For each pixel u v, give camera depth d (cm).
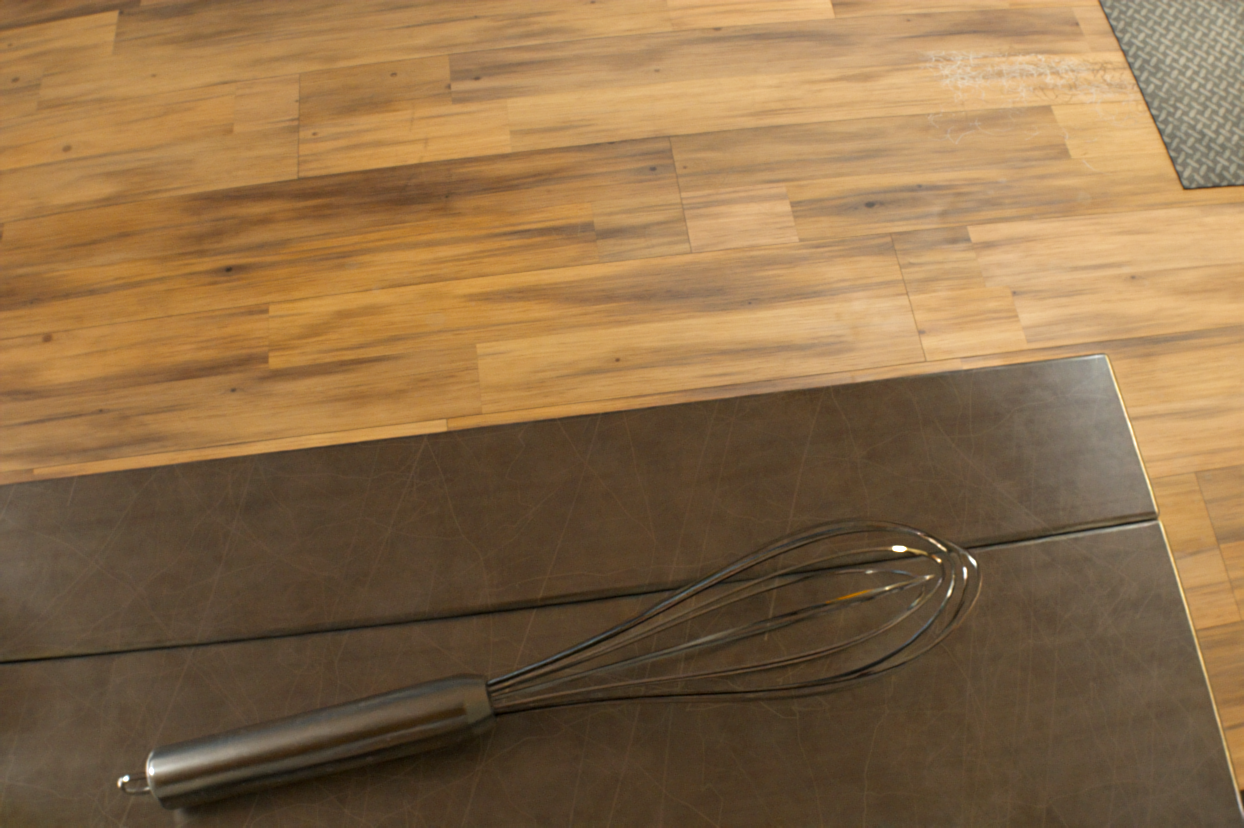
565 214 157.9
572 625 40.8
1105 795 38.2
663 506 42.8
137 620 40.7
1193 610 134.2
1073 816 37.9
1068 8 176.6
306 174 160.8
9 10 176.3
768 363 148.3
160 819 37.6
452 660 40.2
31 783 38.0
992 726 39.3
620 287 153.0
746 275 153.9
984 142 164.2
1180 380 147.8
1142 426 144.8
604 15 173.9
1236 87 169.1
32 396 145.6
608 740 39.1
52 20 174.9
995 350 149.4
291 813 37.9
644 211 158.2
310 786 38.3
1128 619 40.9
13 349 148.6
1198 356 149.4
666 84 168.0
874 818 38.0
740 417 44.3
